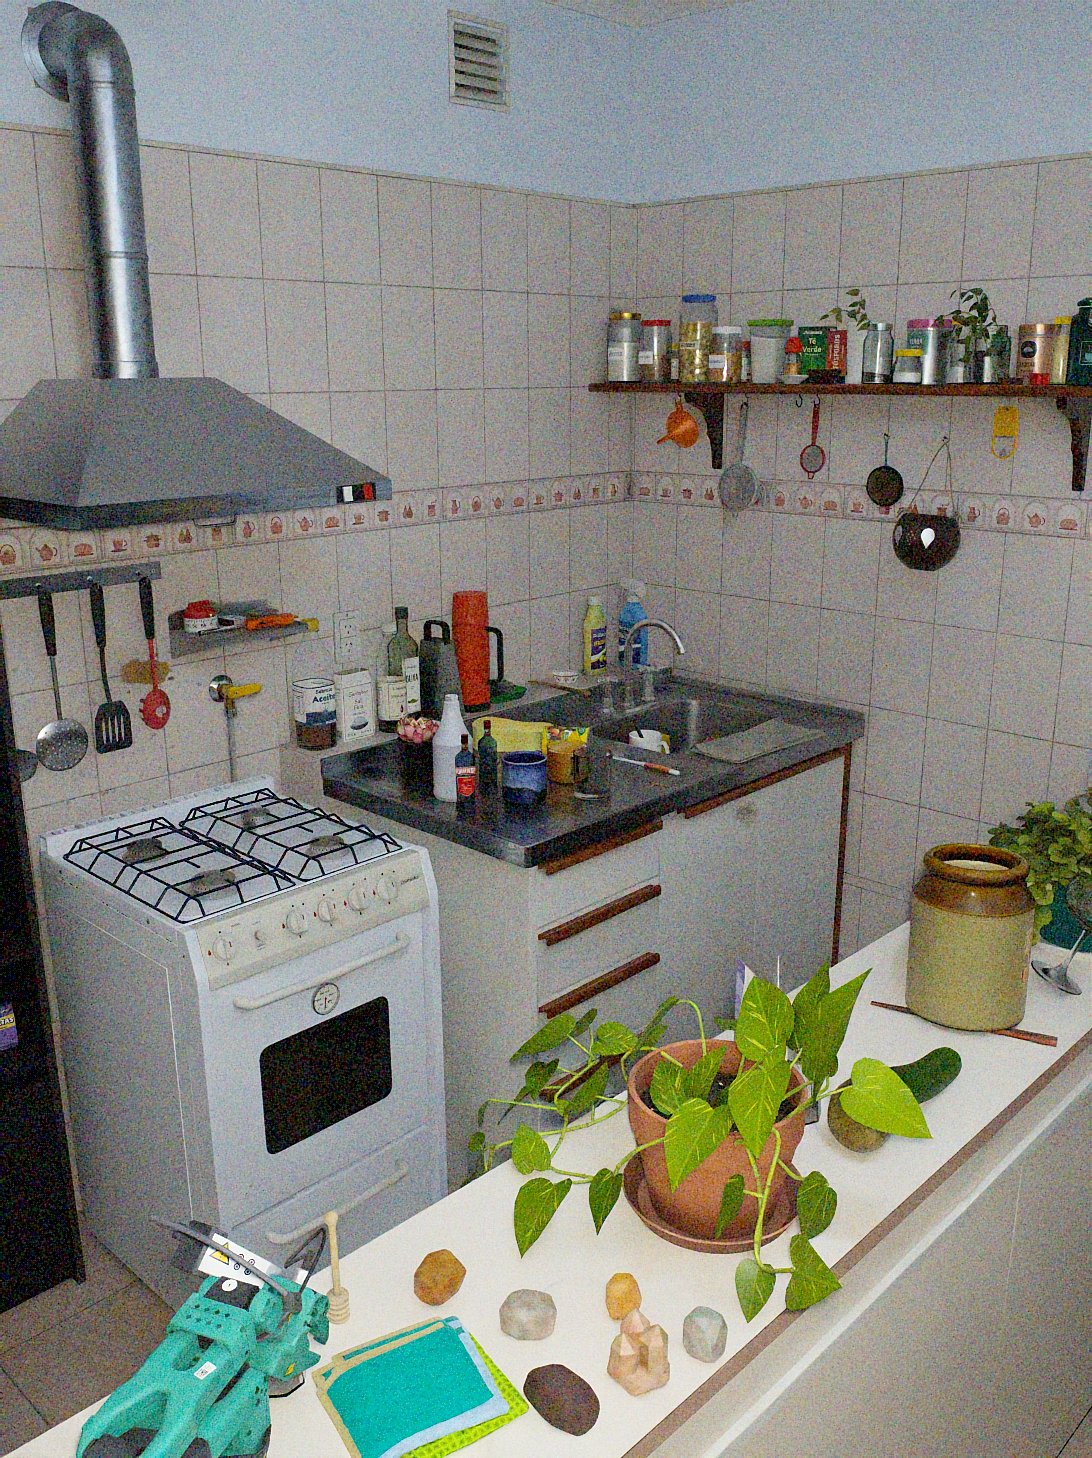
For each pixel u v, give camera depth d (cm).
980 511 280.7
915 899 162.3
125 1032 223.3
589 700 328.5
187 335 245.5
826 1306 124.5
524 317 308.7
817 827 310.9
